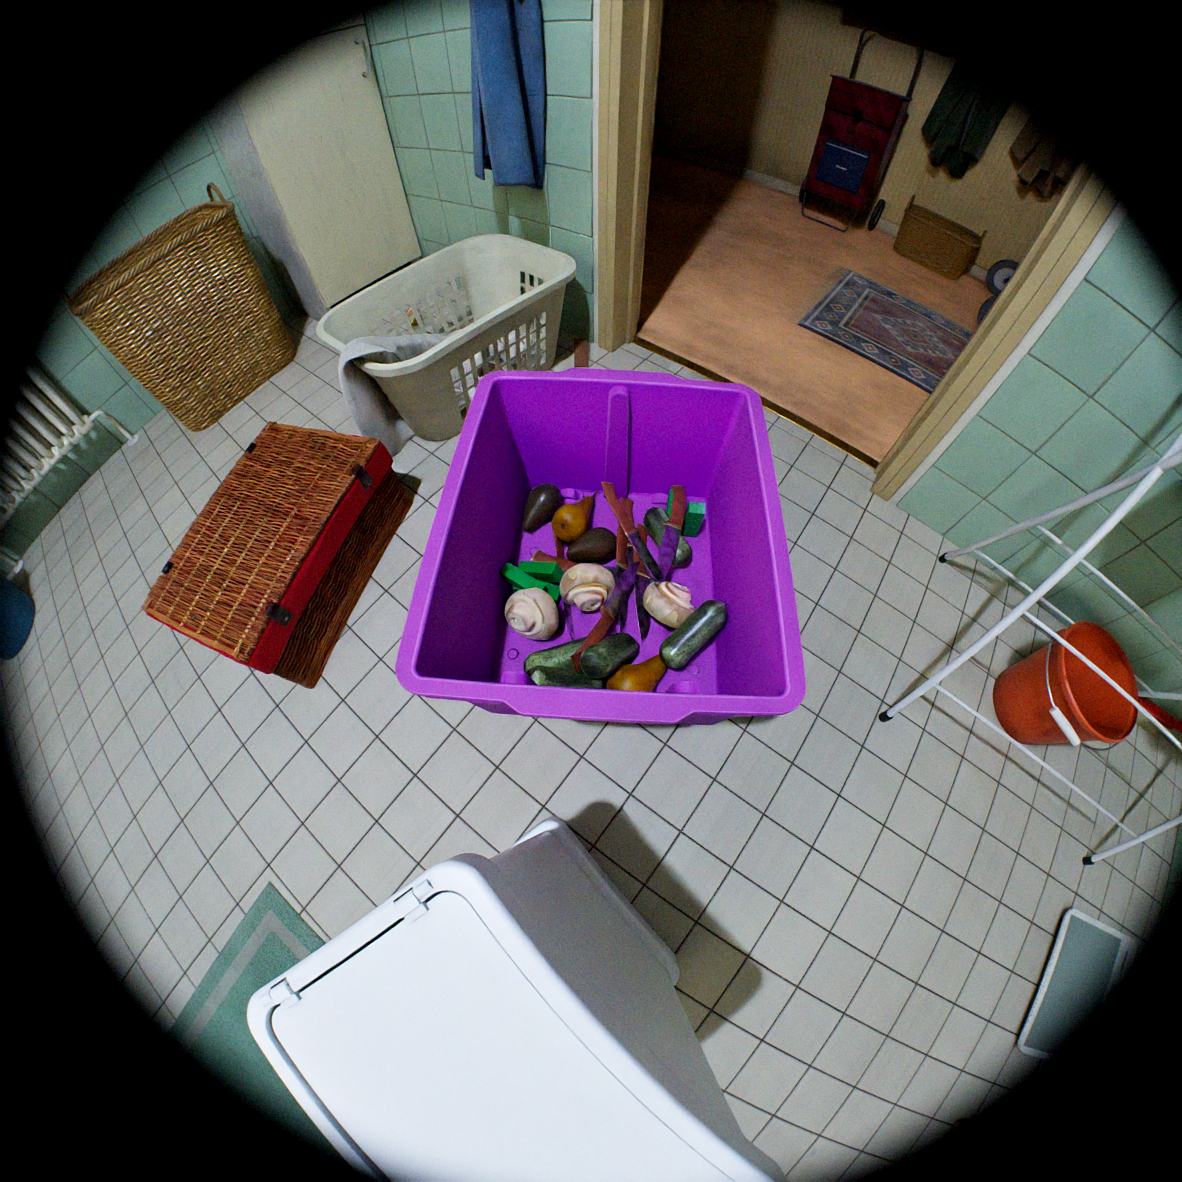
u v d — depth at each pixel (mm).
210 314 850
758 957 574
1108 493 421
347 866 606
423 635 488
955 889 609
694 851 646
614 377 686
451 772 685
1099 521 638
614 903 569
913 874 625
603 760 705
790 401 1109
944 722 743
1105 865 600
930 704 759
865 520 943
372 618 798
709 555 874
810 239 1643
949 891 608
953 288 1577
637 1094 169
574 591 752
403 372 739
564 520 799
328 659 758
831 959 569
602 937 384
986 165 1274
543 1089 171
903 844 648
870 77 1261
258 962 512
